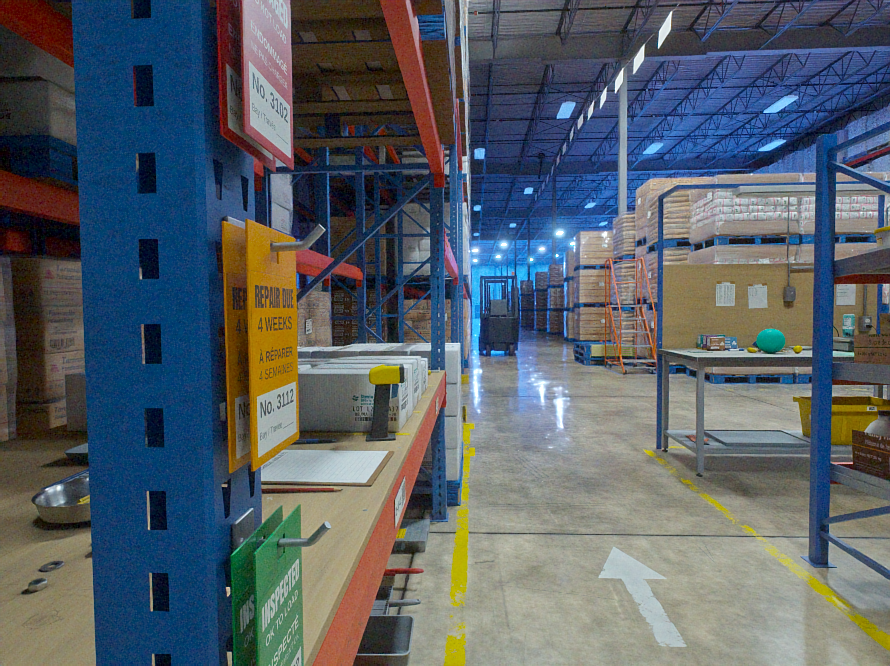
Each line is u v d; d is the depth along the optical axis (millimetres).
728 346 4018
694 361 3536
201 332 303
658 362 4244
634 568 2306
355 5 1441
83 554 692
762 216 7796
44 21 1381
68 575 637
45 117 1764
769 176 7758
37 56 1722
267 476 1000
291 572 363
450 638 1823
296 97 2117
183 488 307
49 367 1762
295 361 374
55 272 1798
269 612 324
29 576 635
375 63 2076
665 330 4232
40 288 1735
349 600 642
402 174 8500
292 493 919
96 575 312
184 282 302
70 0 1413
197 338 303
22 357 1747
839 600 2038
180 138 299
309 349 3220
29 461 1135
